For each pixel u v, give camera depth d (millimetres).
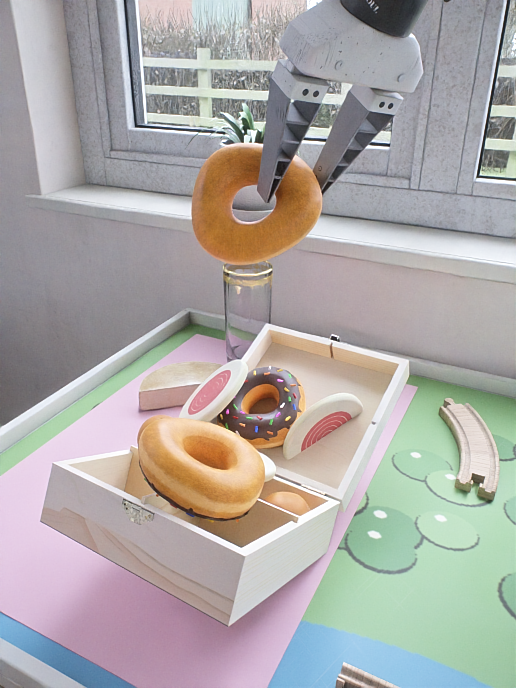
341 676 419
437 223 883
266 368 645
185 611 479
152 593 494
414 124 854
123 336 1130
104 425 712
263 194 443
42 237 1120
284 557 437
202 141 1023
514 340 788
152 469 415
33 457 656
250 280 760
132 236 1017
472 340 814
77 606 482
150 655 444
